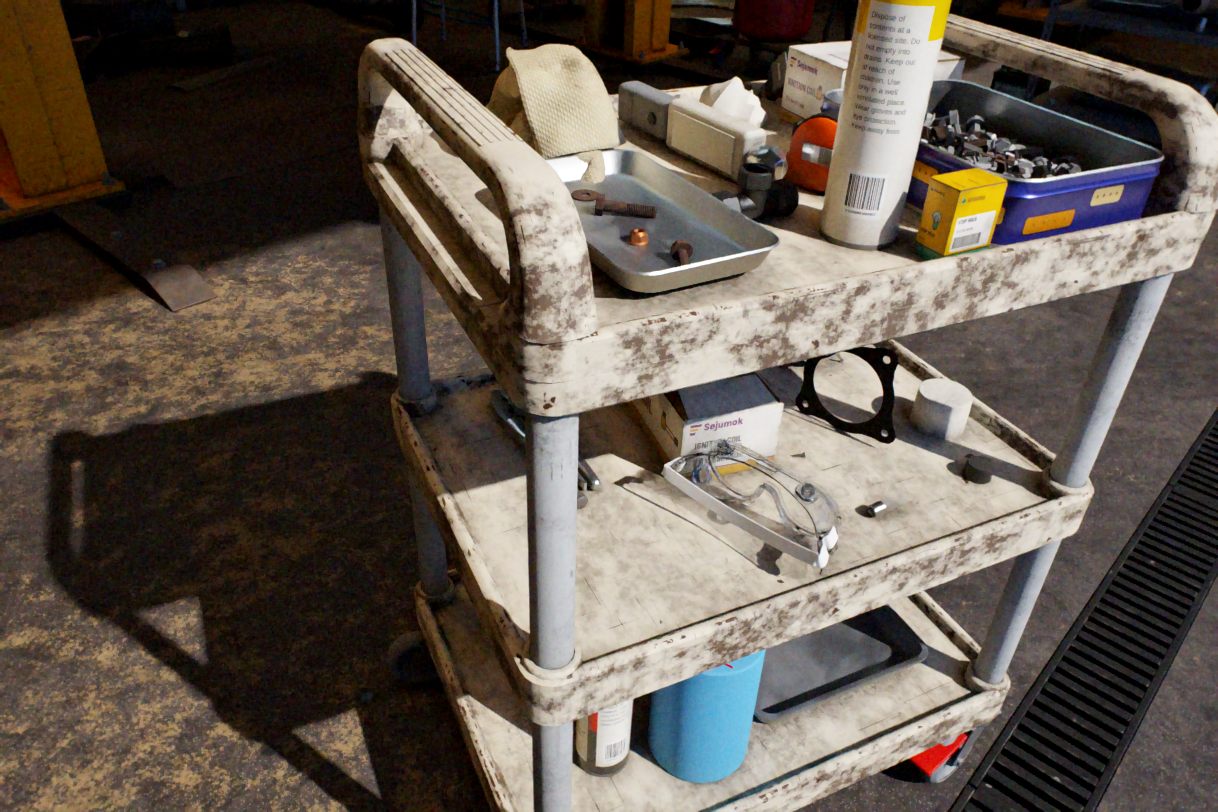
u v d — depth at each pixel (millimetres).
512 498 983
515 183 569
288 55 4423
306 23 4998
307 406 1986
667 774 1084
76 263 2507
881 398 1174
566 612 738
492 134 626
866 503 999
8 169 2675
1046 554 1059
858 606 910
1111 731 1377
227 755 1277
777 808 1073
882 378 1041
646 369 621
